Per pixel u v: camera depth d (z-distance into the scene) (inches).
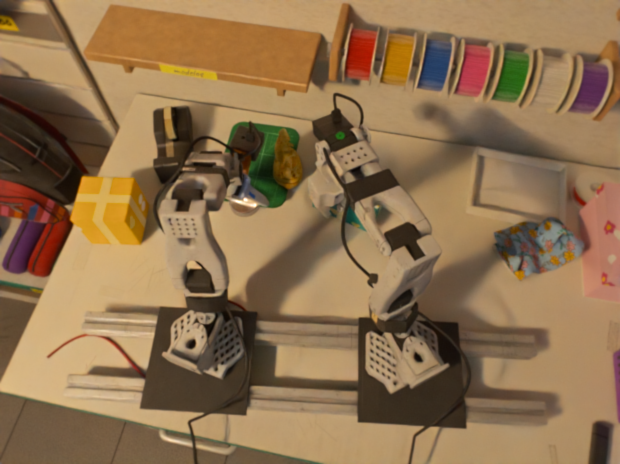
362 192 20.92
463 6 26.80
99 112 40.97
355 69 27.00
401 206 20.79
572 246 29.98
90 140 45.18
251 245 32.32
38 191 39.84
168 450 59.10
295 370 28.63
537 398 27.91
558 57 26.28
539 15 26.36
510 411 26.50
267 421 27.35
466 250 32.16
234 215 33.35
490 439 26.93
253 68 28.85
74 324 29.87
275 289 30.92
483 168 34.93
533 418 26.14
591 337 29.52
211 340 25.51
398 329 24.94
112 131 43.13
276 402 26.51
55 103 41.08
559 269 31.55
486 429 27.16
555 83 25.55
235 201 33.11
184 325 27.57
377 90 33.65
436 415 25.99
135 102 37.90
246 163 28.76
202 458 58.70
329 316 30.12
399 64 26.36
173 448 59.20
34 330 29.69
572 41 27.34
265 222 33.10
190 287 24.12
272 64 28.99
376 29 29.27
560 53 28.18
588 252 30.98
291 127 36.79
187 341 25.10
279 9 29.38
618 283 27.95
